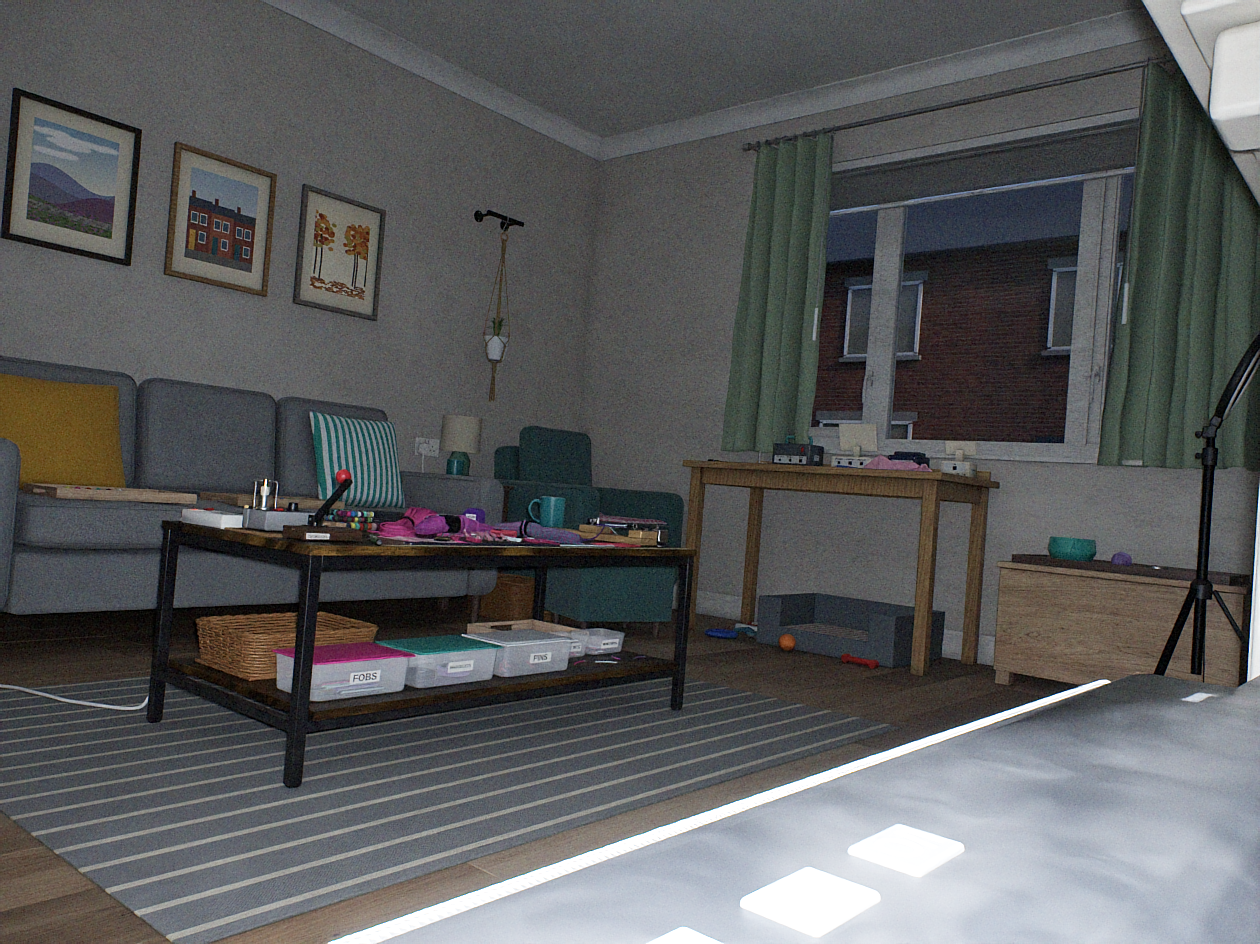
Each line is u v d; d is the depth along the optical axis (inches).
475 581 155.22
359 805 68.00
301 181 167.35
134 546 115.27
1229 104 35.42
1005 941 4.91
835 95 183.35
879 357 180.96
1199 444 137.02
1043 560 138.37
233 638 81.09
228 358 158.91
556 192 213.71
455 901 5.31
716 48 171.45
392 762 78.63
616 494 204.09
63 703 89.47
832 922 4.88
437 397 191.45
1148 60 146.22
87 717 85.37
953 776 7.93
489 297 200.45
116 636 124.66
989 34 159.54
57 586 109.44
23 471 119.58
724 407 196.59
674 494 196.79
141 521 114.78
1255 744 10.22
